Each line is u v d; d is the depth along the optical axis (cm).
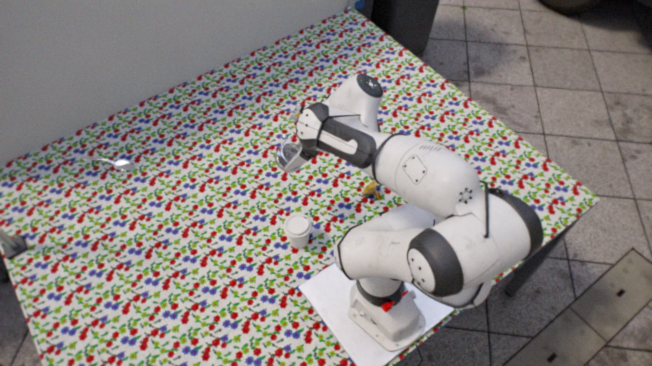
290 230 134.9
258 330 128.1
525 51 311.5
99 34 152.1
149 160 162.8
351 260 97.3
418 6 271.5
